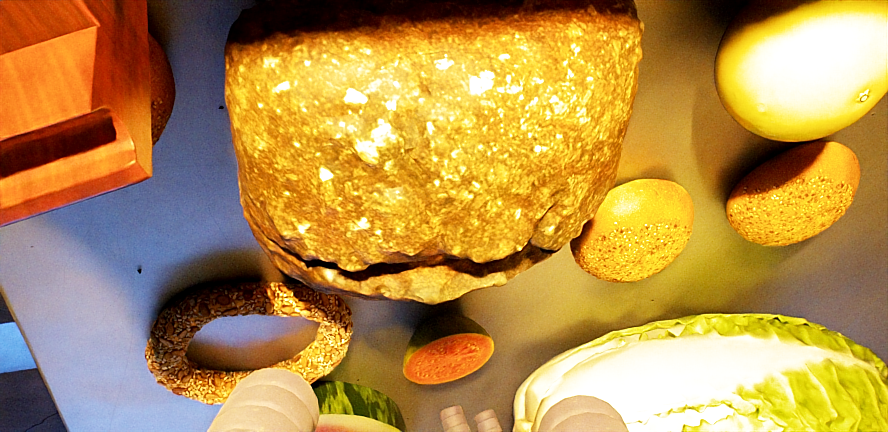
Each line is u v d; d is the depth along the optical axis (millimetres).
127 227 353
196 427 519
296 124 253
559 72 262
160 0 270
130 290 389
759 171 435
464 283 306
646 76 363
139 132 160
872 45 298
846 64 298
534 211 278
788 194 427
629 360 501
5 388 1950
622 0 281
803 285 590
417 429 620
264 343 460
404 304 467
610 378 489
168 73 276
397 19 257
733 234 503
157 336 403
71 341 409
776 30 305
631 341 537
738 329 531
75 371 432
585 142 275
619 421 109
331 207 266
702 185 449
